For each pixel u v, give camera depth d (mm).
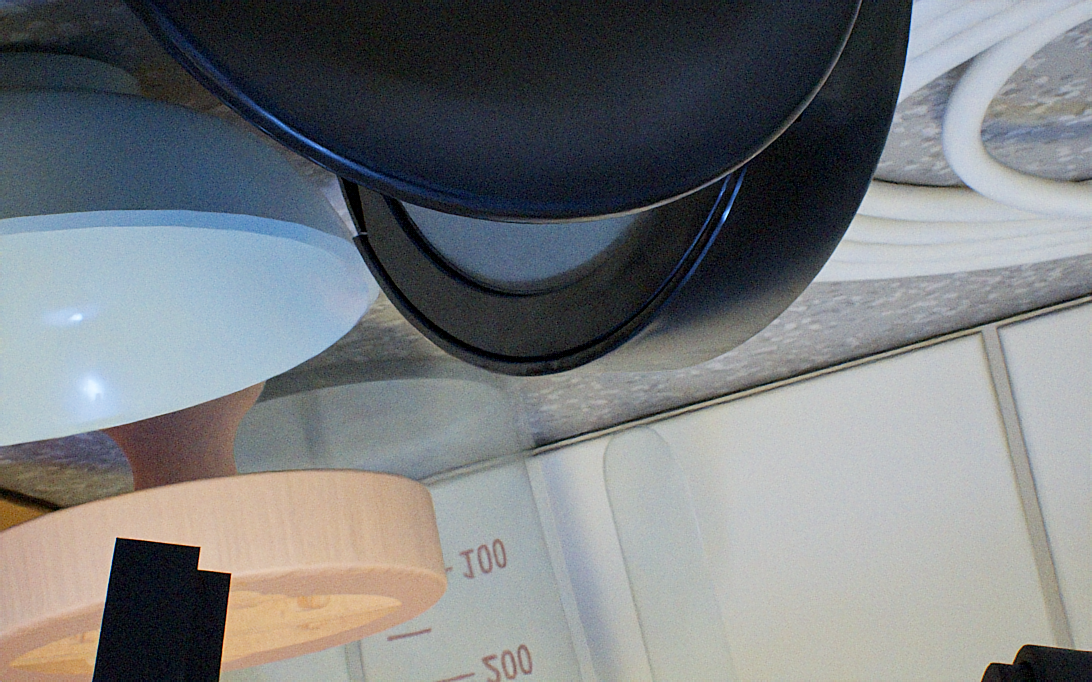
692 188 243
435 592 498
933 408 616
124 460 599
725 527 629
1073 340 608
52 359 439
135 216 356
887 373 621
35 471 594
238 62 227
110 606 172
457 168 233
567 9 243
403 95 233
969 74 448
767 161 268
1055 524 602
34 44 384
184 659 170
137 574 175
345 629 516
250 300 427
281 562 462
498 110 236
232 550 460
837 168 273
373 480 477
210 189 364
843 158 273
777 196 271
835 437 623
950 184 519
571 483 644
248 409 510
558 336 289
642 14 246
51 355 439
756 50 250
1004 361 613
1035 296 606
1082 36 456
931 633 608
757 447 629
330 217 383
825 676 615
